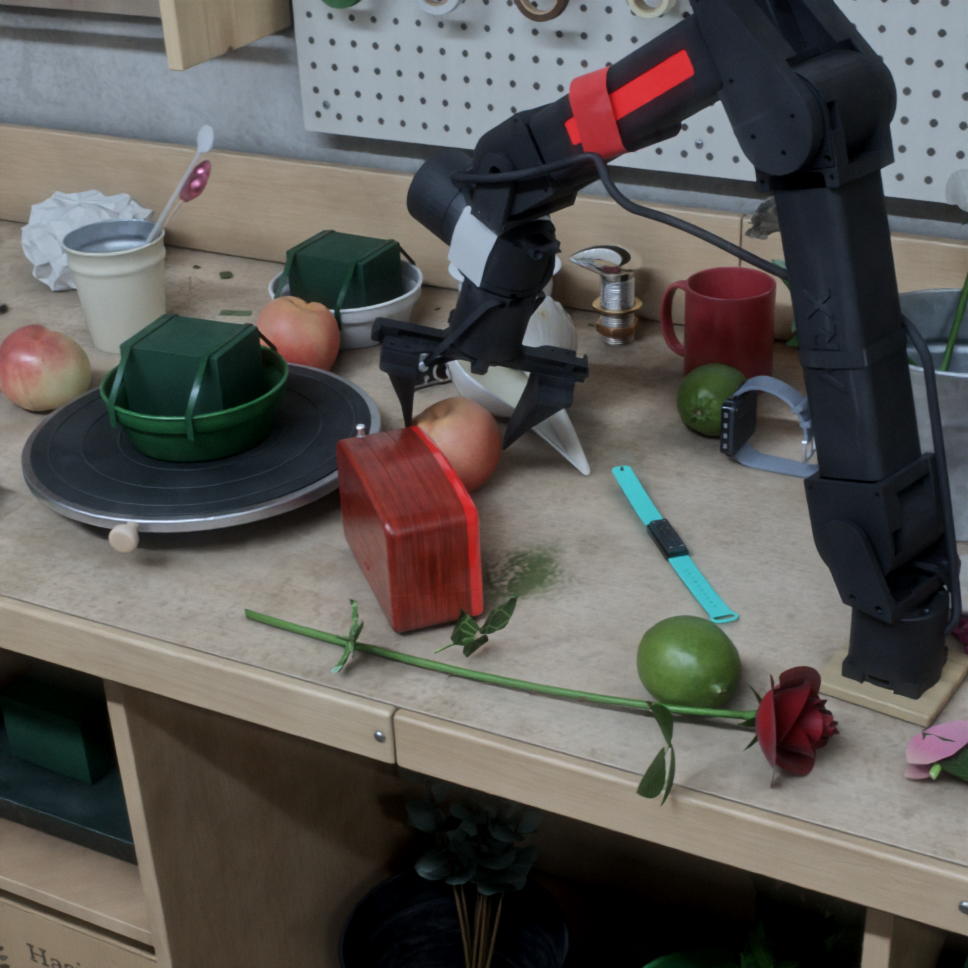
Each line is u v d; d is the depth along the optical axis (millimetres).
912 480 1015
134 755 1327
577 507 1311
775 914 1441
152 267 1588
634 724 1058
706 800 989
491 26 1555
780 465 1351
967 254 1452
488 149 1139
